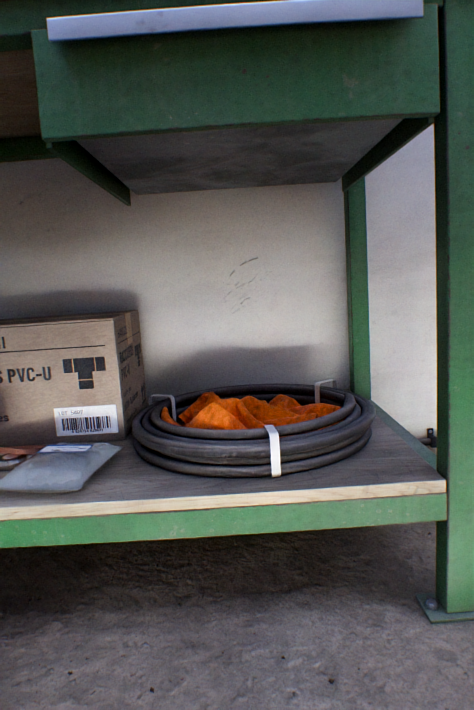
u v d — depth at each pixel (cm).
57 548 92.7
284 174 90.8
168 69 54.9
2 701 57.6
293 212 117.2
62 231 117.7
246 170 85.4
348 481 65.8
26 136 105.8
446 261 60.5
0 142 106.0
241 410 79.9
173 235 117.9
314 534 92.0
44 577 83.3
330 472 69.2
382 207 117.1
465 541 65.5
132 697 57.4
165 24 51.1
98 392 88.8
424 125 60.6
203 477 70.5
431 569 78.5
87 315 99.5
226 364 122.6
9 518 64.7
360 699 55.0
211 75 55.1
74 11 55.6
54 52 54.6
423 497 64.5
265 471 68.6
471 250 59.8
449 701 53.8
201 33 54.4
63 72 54.9
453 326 61.2
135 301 120.2
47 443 90.2
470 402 62.6
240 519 64.8
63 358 87.8
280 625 68.2
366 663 60.2
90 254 118.5
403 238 118.2
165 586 78.9
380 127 64.4
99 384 88.6
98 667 62.4
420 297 120.3
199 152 71.5
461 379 62.2
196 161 76.7
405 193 116.7
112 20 51.0
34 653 65.4
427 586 74.3
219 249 118.5
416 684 56.5
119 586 79.6
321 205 117.0
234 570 82.2
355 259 110.1
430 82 55.2
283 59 54.8
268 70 55.0
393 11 51.0
